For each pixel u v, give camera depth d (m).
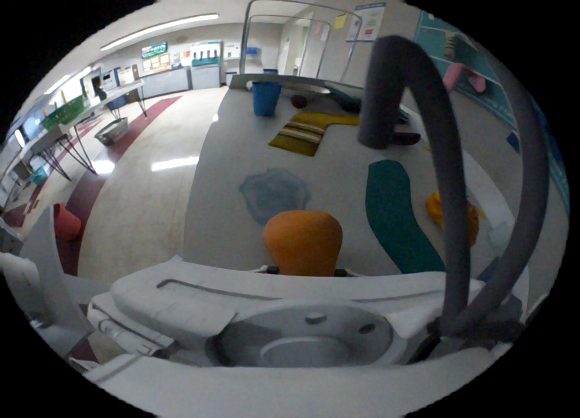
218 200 0.203
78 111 0.607
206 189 0.212
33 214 0.663
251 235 0.182
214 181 0.221
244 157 0.255
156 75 2.172
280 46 2.204
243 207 0.201
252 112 0.369
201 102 2.353
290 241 0.119
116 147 1.466
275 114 0.370
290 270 0.123
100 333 0.390
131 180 1.177
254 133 0.302
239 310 0.054
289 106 0.420
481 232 0.224
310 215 0.130
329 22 0.531
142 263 0.815
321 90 0.489
